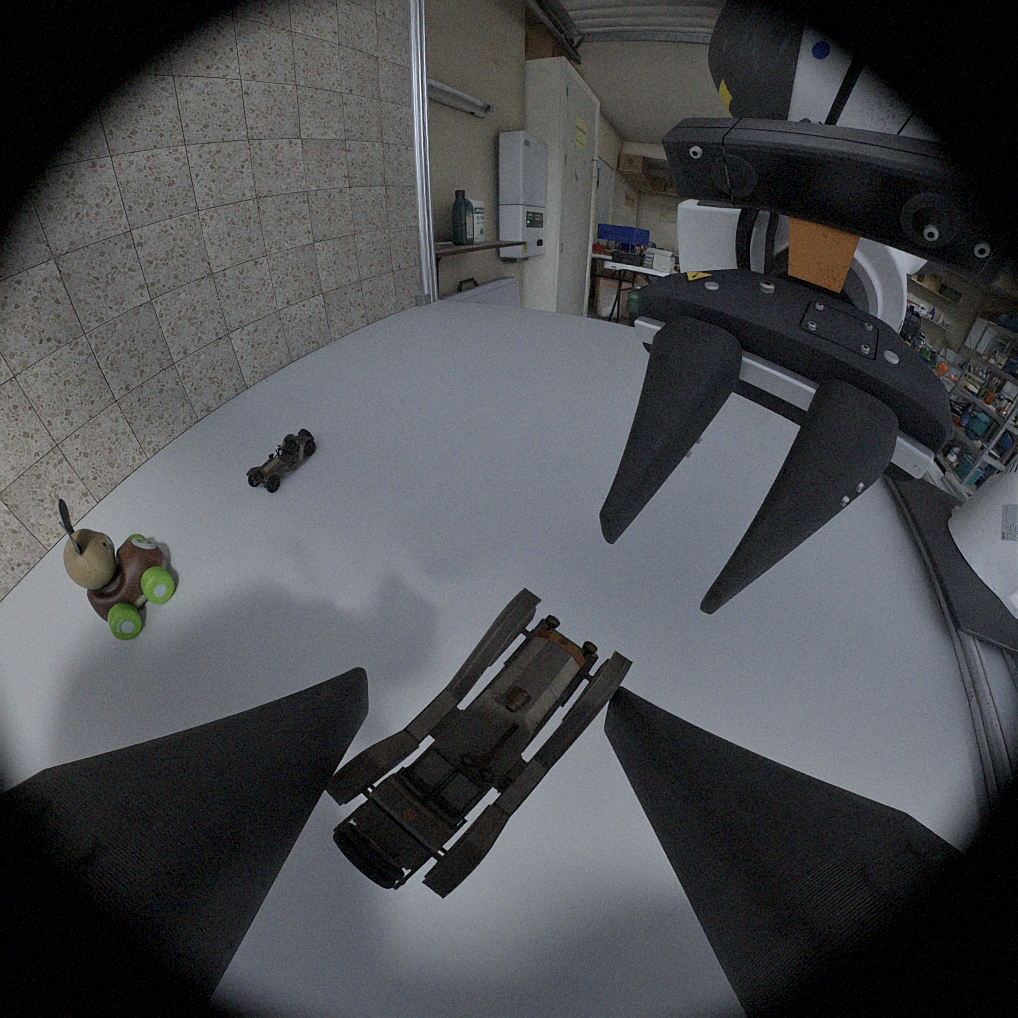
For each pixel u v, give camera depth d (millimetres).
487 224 1455
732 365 97
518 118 1210
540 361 514
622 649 206
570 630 217
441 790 62
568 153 1405
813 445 70
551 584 242
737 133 62
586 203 1917
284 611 221
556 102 1125
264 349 505
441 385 456
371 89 367
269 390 487
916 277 3328
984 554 171
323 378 499
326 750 55
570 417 395
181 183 235
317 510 292
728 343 95
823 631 197
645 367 516
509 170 1255
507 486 312
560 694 79
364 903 99
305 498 303
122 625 173
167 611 208
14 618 163
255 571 244
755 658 192
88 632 178
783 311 87
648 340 129
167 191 226
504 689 77
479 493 306
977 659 126
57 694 132
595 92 2046
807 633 199
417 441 362
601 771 154
